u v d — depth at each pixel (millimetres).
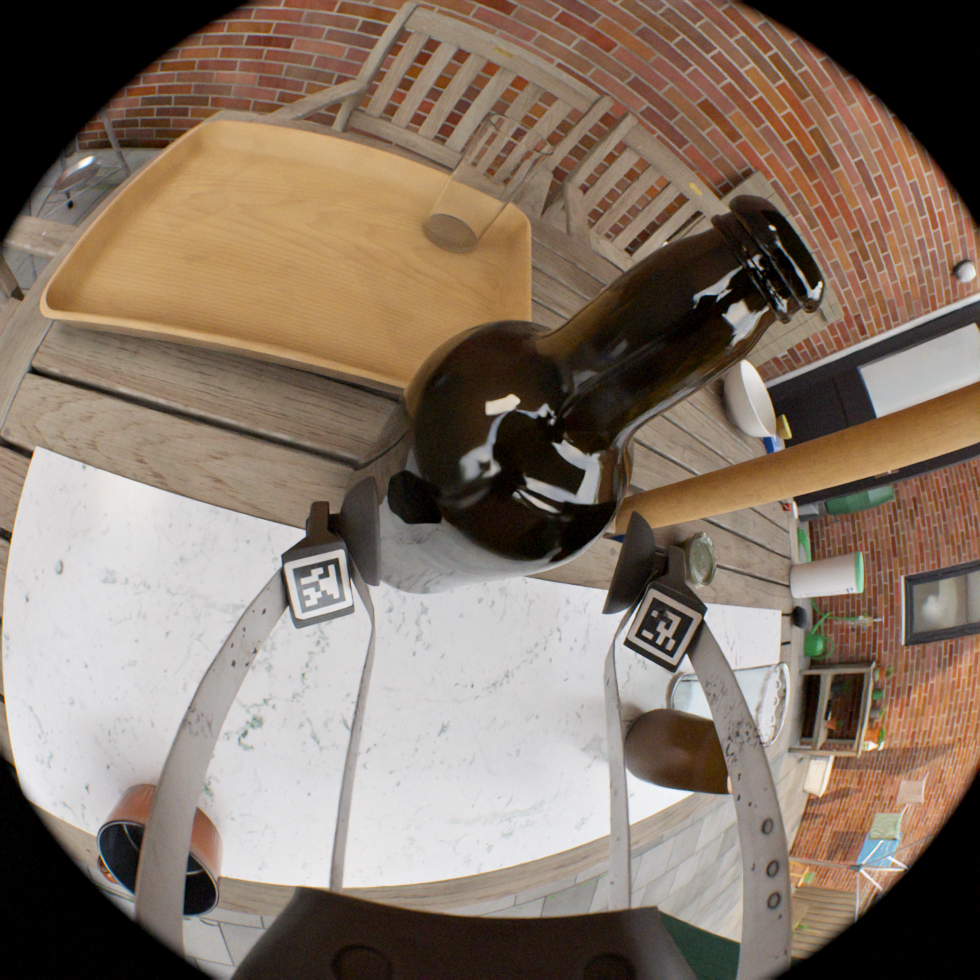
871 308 1128
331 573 100
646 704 338
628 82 644
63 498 131
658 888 1183
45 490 122
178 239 187
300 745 185
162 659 154
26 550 106
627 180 1047
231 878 121
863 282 1022
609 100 495
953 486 1615
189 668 162
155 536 168
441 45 399
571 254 445
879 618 2130
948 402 109
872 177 528
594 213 1233
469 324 317
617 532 390
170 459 182
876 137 353
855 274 1010
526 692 274
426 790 216
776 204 876
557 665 294
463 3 403
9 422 102
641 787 314
